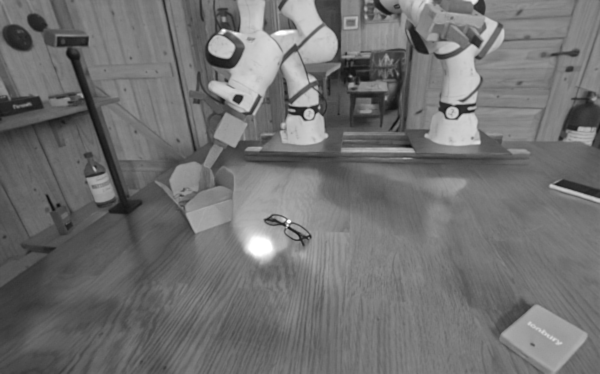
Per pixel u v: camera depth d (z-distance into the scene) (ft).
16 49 3.527
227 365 1.375
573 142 3.840
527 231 2.188
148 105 7.690
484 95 6.279
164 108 7.658
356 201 2.704
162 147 8.083
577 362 1.316
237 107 2.306
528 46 5.713
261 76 2.268
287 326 1.549
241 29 2.687
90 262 2.091
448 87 3.332
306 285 1.803
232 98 2.137
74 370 1.386
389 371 1.317
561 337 1.371
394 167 3.367
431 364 1.337
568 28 5.397
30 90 3.712
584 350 1.363
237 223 2.461
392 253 2.033
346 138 4.153
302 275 1.881
